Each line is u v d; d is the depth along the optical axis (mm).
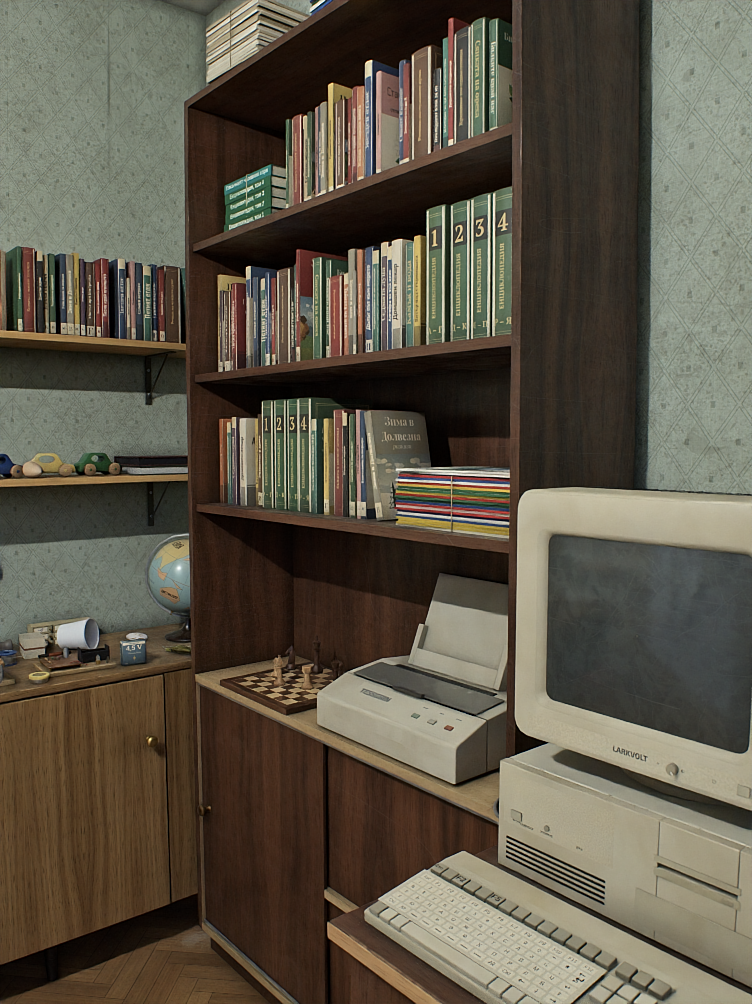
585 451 1315
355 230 1773
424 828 1452
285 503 1824
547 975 827
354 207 1596
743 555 834
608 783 1017
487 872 1024
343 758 1626
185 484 2539
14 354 2193
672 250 1352
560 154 1236
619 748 945
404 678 1674
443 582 1743
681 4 1311
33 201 2198
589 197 1287
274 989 1829
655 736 915
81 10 2243
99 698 1945
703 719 872
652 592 912
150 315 2243
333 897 1653
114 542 2404
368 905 1015
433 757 1402
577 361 1289
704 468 1330
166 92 2419
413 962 900
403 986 877
